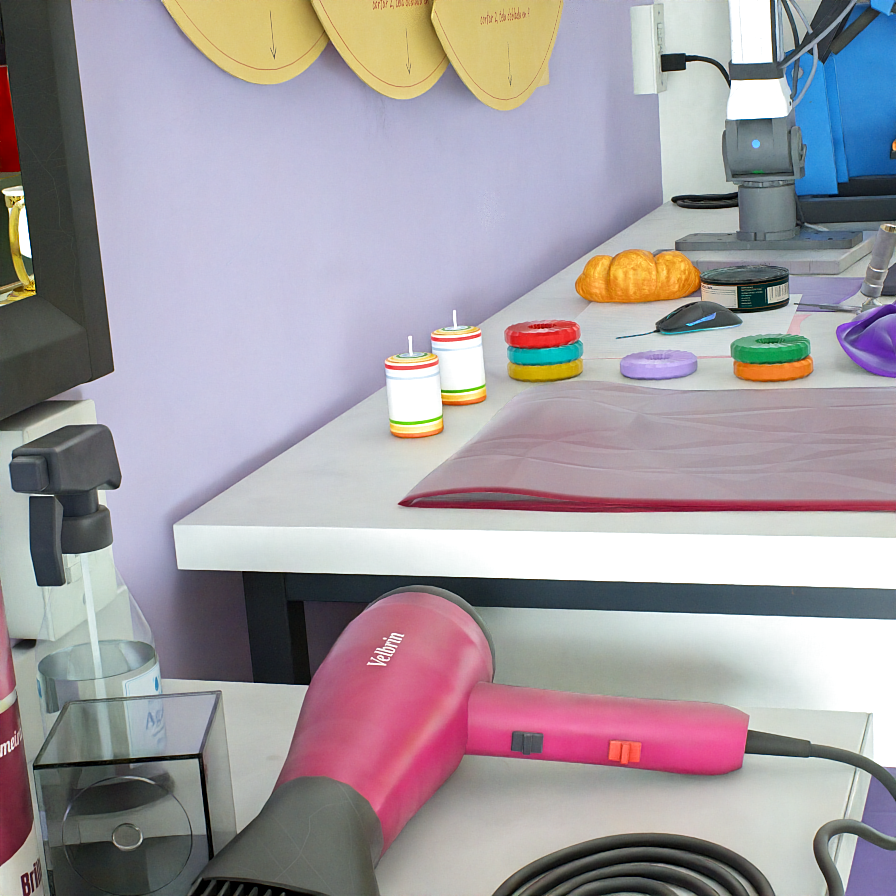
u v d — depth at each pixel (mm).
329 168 1490
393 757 858
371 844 814
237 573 1325
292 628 1216
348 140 1530
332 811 806
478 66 1632
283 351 1402
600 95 2378
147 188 1191
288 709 1075
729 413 1351
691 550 1081
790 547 1062
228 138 1307
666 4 2690
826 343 1593
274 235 1385
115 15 1149
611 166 2439
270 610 1211
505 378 1550
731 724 928
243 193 1332
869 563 1050
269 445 1378
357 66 1399
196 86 1258
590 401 1381
